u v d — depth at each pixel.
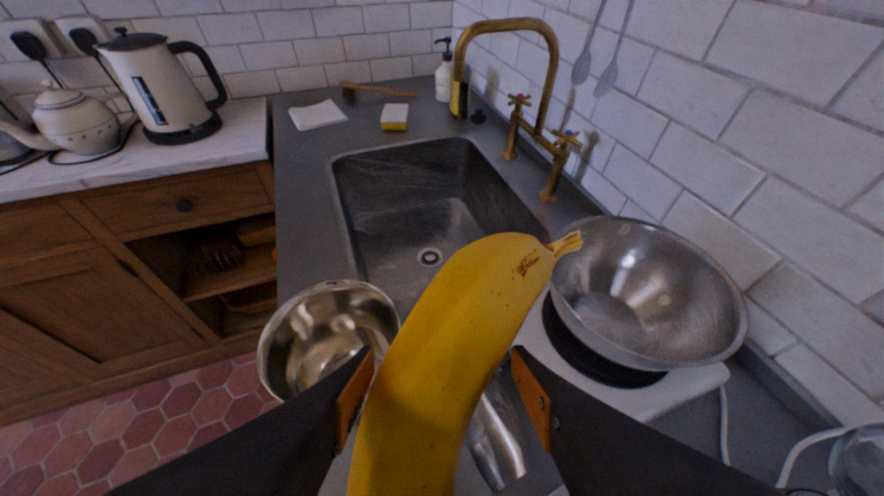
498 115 0.929
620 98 0.560
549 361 0.395
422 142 0.871
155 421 1.203
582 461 0.067
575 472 0.071
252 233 1.225
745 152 0.409
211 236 1.294
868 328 0.344
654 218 0.556
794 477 0.368
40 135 0.741
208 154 0.812
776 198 0.391
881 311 0.332
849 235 0.341
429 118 0.966
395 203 0.969
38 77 0.851
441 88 1.015
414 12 1.047
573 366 0.388
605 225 0.428
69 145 0.754
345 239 0.614
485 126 0.936
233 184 0.879
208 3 0.867
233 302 1.334
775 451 0.385
